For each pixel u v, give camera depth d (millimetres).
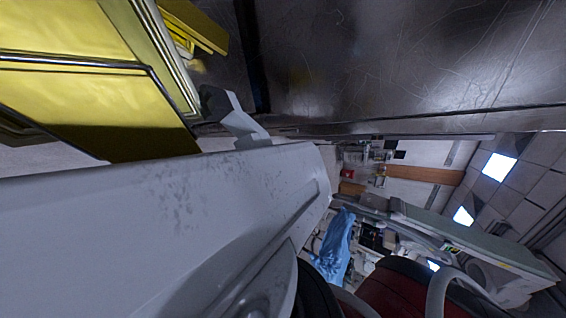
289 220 61
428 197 3625
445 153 3082
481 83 88
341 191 4802
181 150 57
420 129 117
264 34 171
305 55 150
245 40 194
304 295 56
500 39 79
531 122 84
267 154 59
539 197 1578
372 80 123
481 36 82
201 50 141
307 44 145
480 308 87
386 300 95
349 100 141
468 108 96
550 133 1599
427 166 3377
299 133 202
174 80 53
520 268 1159
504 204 1971
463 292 96
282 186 60
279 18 152
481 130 97
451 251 1303
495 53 81
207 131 434
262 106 227
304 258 3084
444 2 85
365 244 3458
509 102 85
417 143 3318
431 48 95
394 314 86
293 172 70
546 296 1194
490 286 1437
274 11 152
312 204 76
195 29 111
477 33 82
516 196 1831
